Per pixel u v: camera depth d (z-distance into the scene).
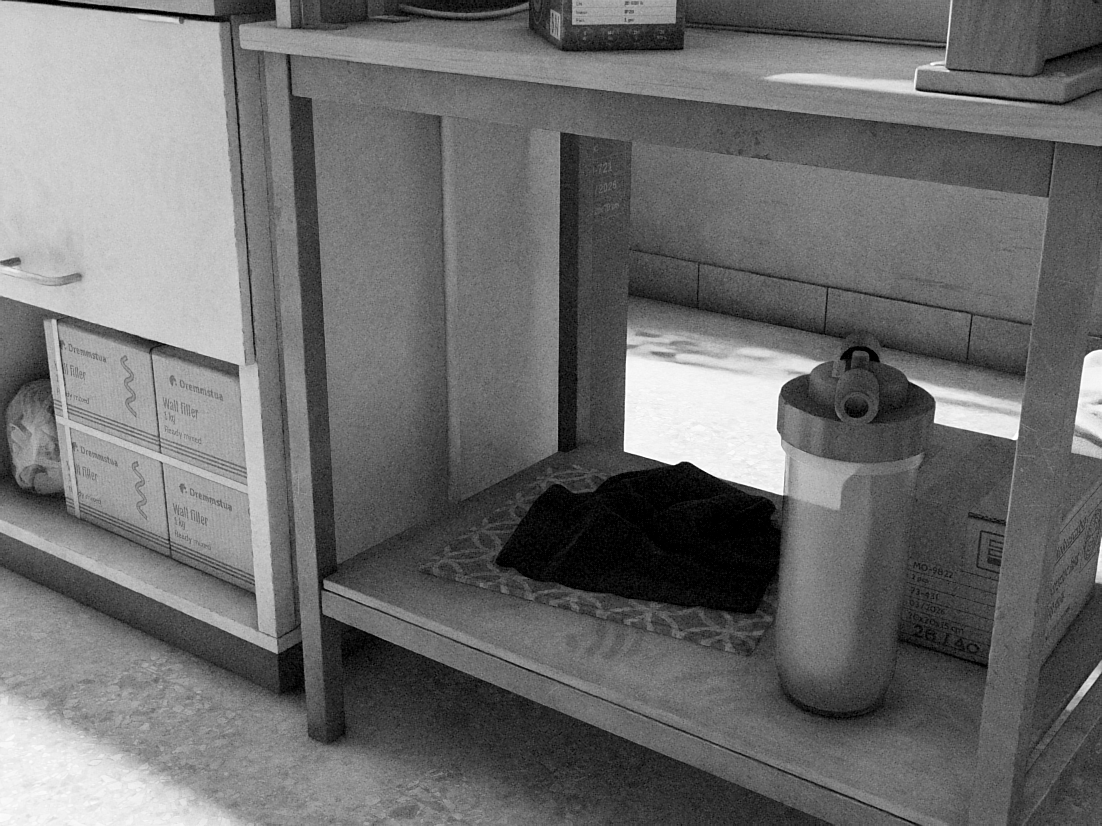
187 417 1.670
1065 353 0.963
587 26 1.146
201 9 1.342
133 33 1.423
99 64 1.468
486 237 1.741
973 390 2.650
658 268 3.151
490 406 1.823
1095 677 1.721
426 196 1.637
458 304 1.726
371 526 1.685
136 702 1.657
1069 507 1.324
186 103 1.406
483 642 1.389
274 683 1.671
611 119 1.128
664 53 1.141
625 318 2.211
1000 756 1.080
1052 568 1.037
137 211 1.499
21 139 1.584
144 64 1.426
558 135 1.814
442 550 1.561
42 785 1.508
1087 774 1.538
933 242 2.766
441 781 1.518
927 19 1.184
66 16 1.477
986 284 2.728
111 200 1.520
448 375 1.699
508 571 1.516
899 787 1.174
